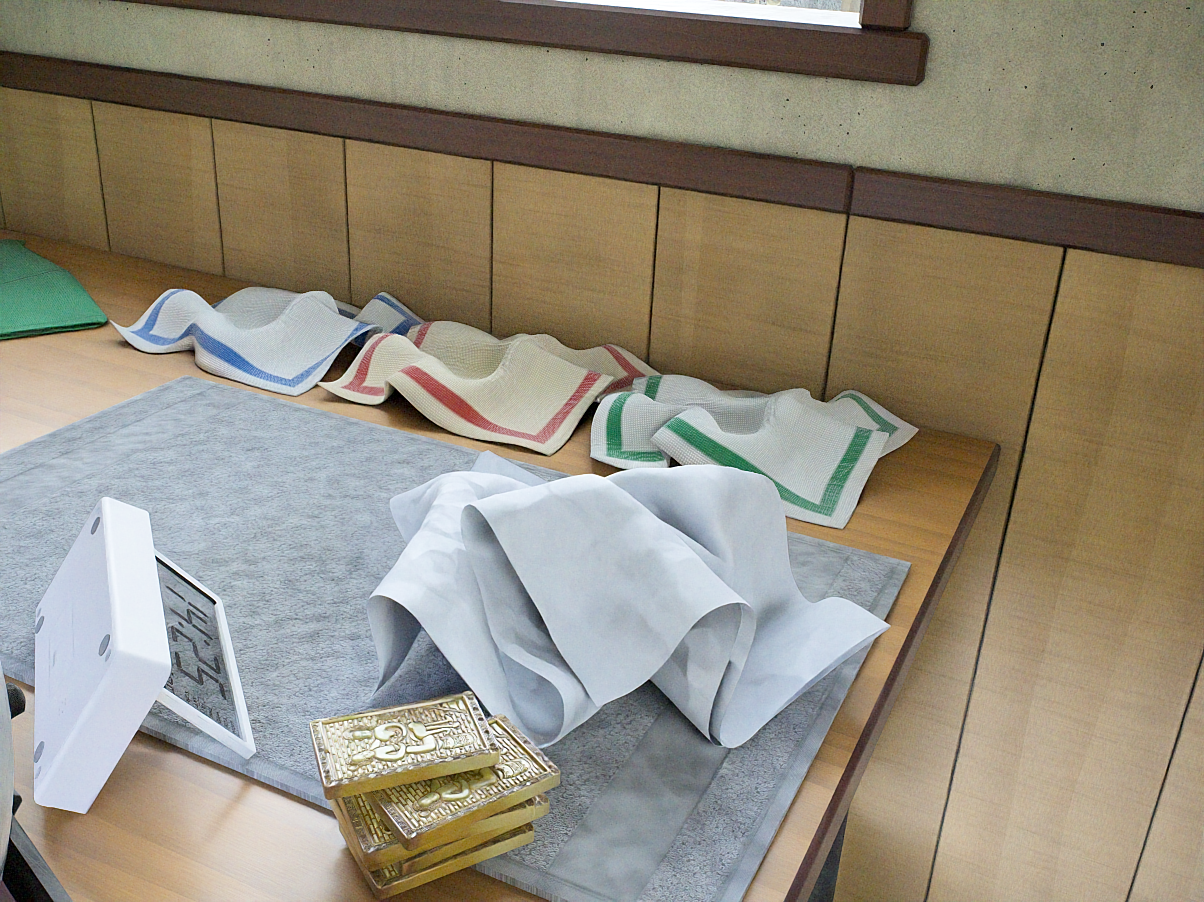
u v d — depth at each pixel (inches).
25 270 44.94
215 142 44.22
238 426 33.11
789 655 22.64
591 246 38.88
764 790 20.53
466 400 33.90
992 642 37.70
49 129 47.73
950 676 38.79
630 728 21.89
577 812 19.82
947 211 33.32
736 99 35.13
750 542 24.67
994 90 31.95
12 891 5.91
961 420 35.53
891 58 32.43
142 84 44.50
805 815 20.25
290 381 36.46
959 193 33.00
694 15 34.47
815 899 41.24
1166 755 36.50
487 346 37.16
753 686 22.52
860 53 32.74
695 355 38.65
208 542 27.28
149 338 39.07
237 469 30.71
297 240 44.19
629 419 32.77
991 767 39.34
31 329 39.07
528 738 20.39
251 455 31.49
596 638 21.73
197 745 20.90
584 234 38.83
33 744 20.98
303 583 25.88
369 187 41.90
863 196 34.20
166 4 42.68
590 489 22.65
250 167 43.92
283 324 38.50
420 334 38.77
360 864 17.80
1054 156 31.89
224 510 28.69
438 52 38.91
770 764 21.15
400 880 17.96
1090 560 35.34
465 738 18.62
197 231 46.22
